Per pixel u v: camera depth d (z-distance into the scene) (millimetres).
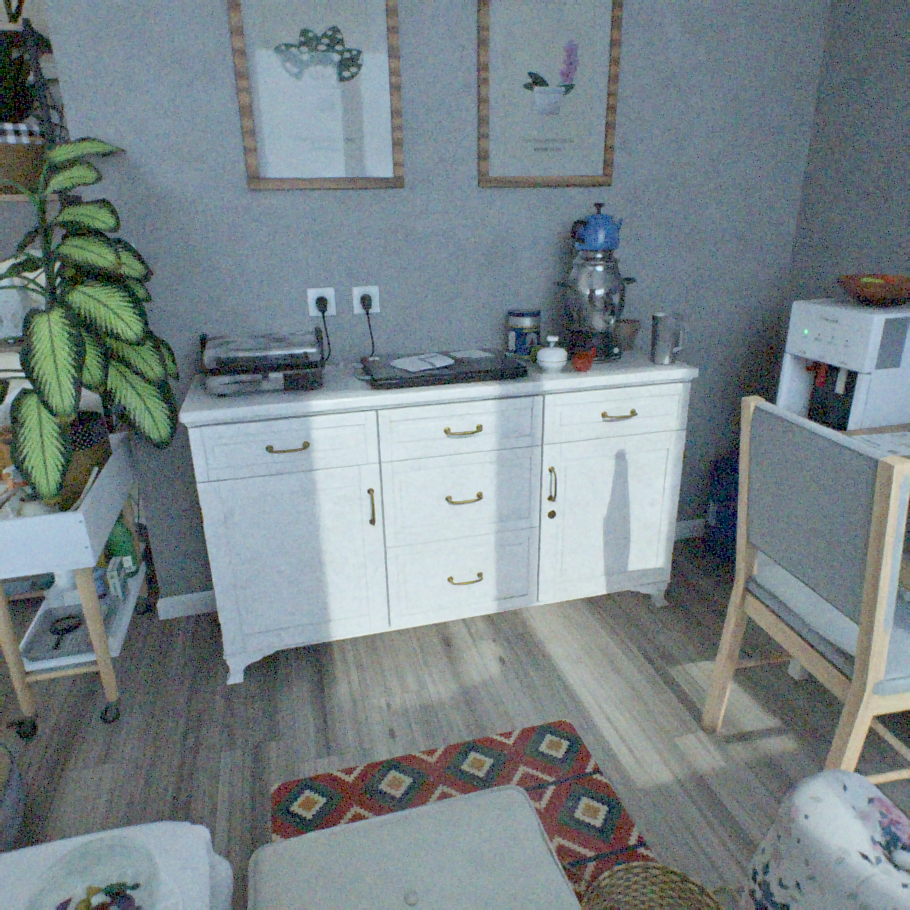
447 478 1957
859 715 1281
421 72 1970
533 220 2204
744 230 2418
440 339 2257
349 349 2187
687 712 1849
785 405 2126
